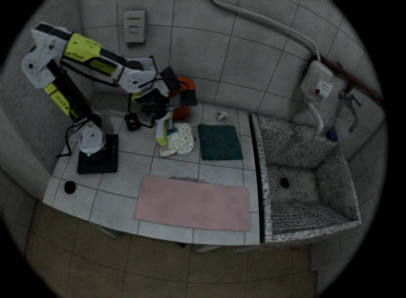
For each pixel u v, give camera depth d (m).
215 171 0.582
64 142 0.588
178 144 0.596
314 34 0.440
